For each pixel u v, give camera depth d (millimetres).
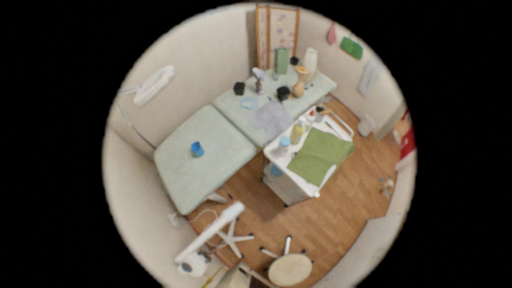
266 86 1089
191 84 1157
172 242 734
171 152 875
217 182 818
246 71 1575
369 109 1457
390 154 1569
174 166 836
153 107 960
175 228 947
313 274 1044
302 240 1236
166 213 994
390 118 1131
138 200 672
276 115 960
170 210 1112
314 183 660
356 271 577
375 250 588
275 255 1086
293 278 692
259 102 1011
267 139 915
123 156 708
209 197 942
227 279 685
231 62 1288
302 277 690
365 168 1499
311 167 687
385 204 1266
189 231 1143
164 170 826
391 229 564
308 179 659
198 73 1110
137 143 1023
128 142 882
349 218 1280
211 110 1001
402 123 1947
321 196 1404
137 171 894
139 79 570
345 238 1188
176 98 1139
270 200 1409
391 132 1759
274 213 1359
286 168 693
